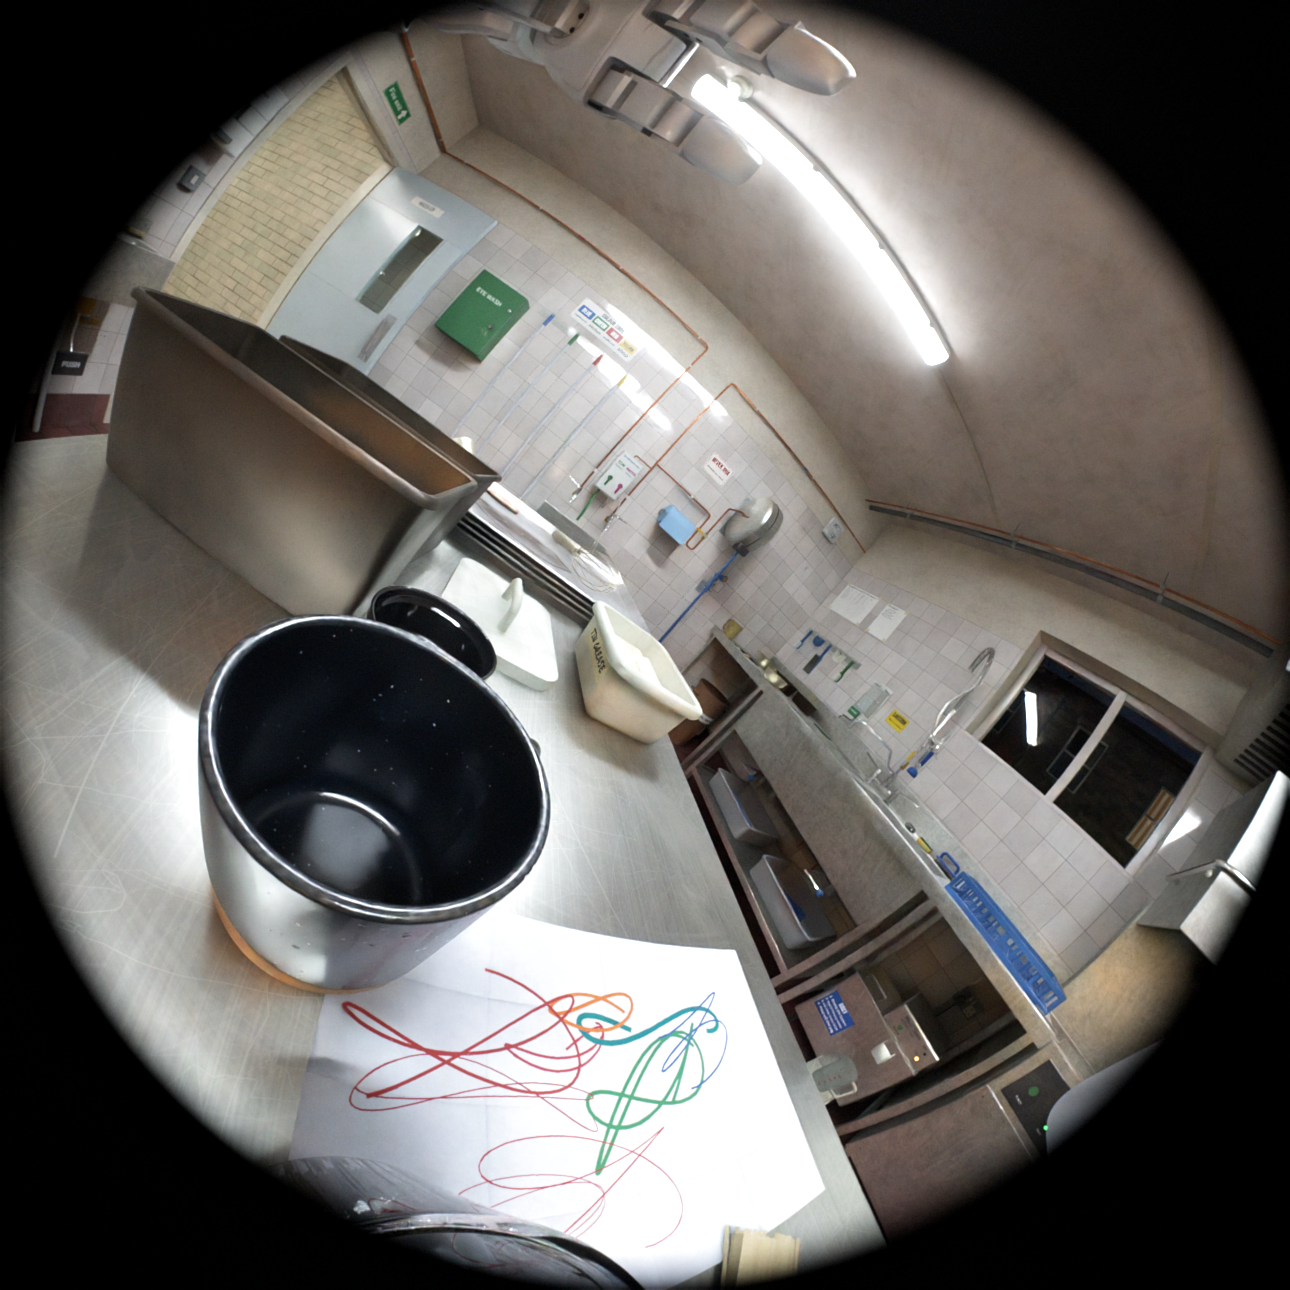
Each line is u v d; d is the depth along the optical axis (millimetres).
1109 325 427
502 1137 52
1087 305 447
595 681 357
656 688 338
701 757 2310
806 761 1718
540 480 2281
